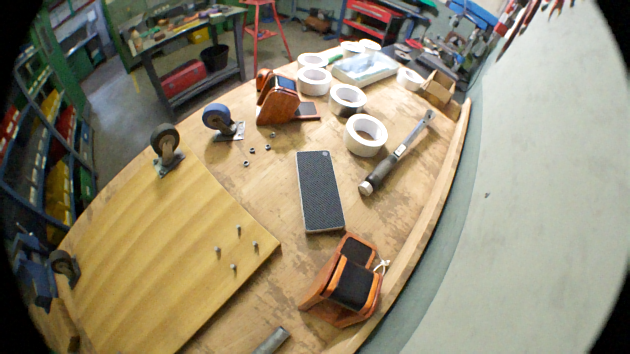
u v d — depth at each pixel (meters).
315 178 0.417
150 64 0.983
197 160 0.402
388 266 0.367
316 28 2.884
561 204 0.067
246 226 0.348
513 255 0.097
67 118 0.746
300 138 0.506
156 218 0.314
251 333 0.262
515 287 0.075
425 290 0.236
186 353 0.204
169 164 0.379
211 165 0.428
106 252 0.236
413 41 1.308
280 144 0.487
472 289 0.119
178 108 1.677
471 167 0.380
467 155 0.452
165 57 2.264
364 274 0.266
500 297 0.082
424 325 0.137
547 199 0.086
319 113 0.548
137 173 0.353
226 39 2.638
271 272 0.333
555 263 0.050
